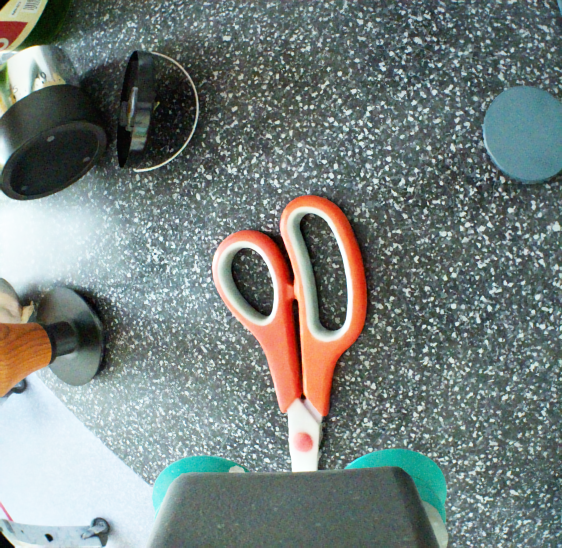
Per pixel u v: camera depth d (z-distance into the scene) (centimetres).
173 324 29.0
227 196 26.8
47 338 28.8
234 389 27.9
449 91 21.9
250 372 27.4
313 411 25.6
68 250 31.9
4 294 31.7
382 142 23.4
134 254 29.7
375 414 24.9
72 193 31.3
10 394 167.8
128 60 28.6
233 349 27.6
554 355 21.2
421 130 22.6
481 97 21.3
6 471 192.1
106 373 31.7
